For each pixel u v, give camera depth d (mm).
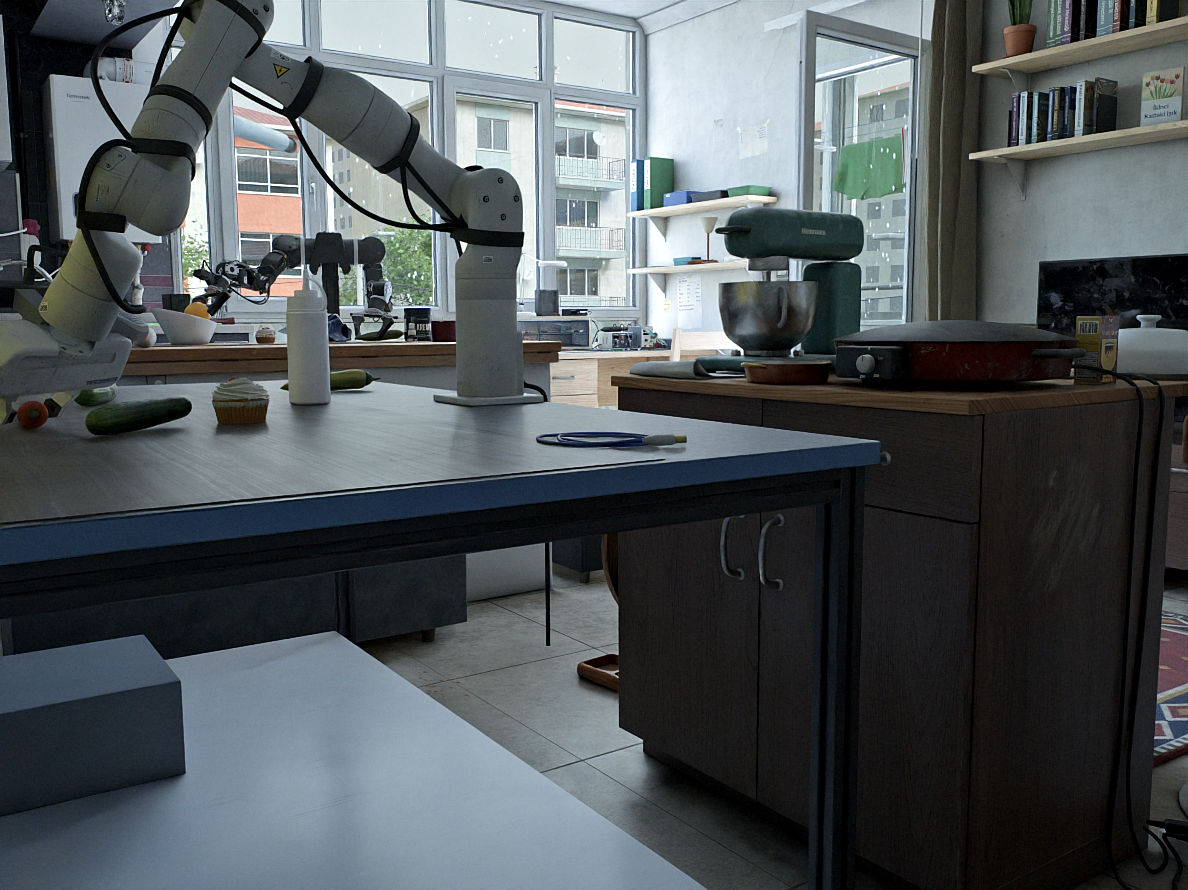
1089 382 1684
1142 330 1847
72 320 1138
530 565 3511
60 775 1482
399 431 1146
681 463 903
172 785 1540
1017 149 3922
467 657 2840
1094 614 1627
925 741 1517
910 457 1503
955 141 4218
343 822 1423
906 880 1565
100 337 1170
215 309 3410
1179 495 3357
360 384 1863
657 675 2039
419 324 3689
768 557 1759
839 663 1052
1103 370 1665
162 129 1139
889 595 1553
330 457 928
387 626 2873
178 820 1431
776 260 2039
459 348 1541
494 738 2287
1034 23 4064
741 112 5429
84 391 1485
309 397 1509
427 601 2935
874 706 1591
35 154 4336
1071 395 1534
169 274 4675
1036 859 1598
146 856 1335
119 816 1444
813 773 1089
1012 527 1481
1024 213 4155
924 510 1490
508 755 1639
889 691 1565
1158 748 2197
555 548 3724
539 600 3416
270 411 1414
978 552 1444
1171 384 1696
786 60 5144
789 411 1695
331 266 3899
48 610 649
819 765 1082
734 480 940
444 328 3557
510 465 870
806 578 1690
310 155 1396
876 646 1580
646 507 909
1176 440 3485
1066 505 1554
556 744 2253
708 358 2094
